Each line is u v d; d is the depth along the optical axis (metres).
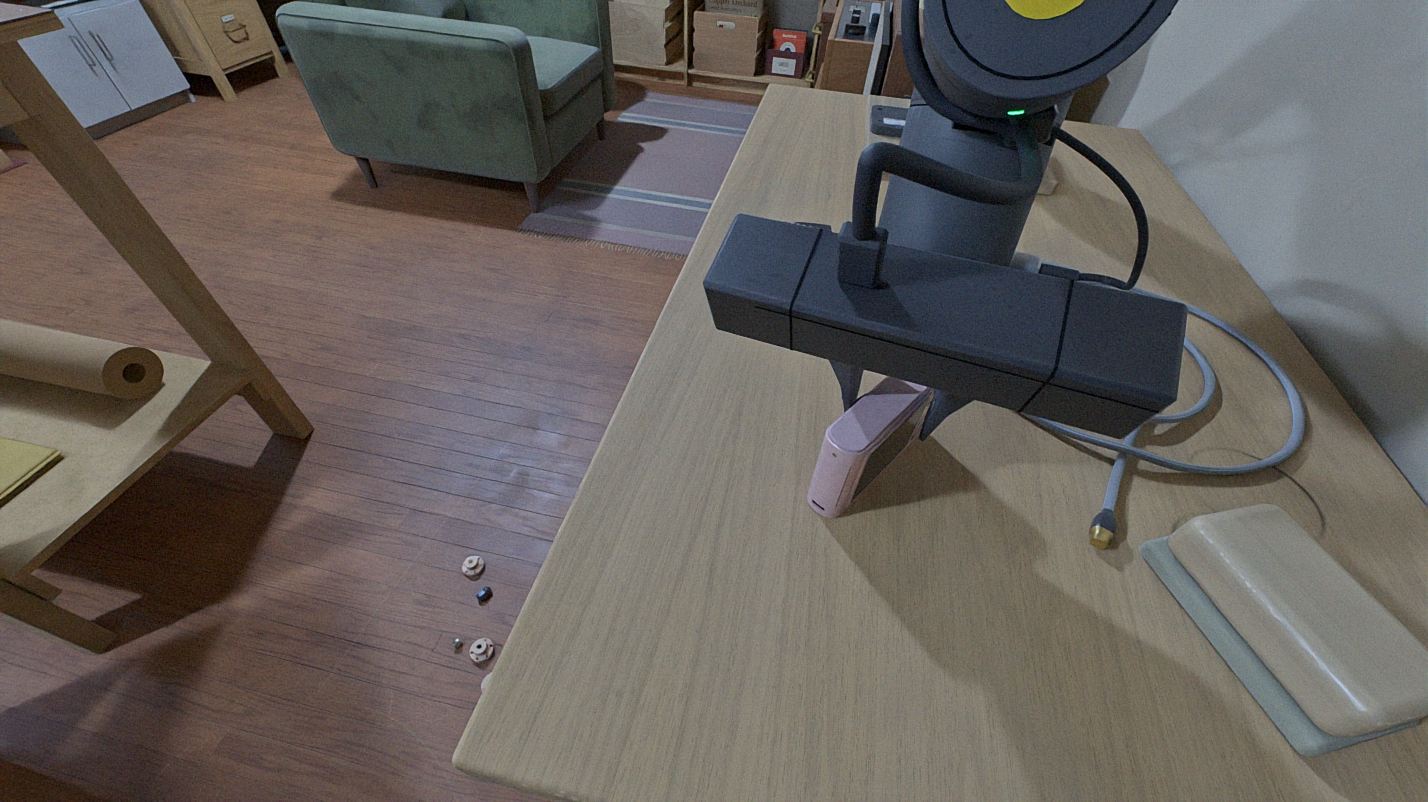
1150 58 0.797
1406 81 0.427
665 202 2.212
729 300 0.166
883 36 0.934
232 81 2.866
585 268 1.888
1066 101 0.197
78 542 1.145
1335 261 0.457
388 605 1.088
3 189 2.055
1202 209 0.627
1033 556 0.307
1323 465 0.362
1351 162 0.459
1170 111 0.724
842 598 0.286
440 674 1.008
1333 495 0.346
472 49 1.674
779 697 0.253
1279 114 0.544
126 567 1.115
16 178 2.113
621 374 1.551
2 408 1.069
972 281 0.150
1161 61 0.767
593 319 1.708
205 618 1.055
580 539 0.301
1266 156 0.550
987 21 0.135
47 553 0.890
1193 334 0.451
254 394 1.204
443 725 0.954
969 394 0.160
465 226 2.032
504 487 1.283
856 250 0.142
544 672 0.255
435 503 1.247
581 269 1.883
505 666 0.256
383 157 2.023
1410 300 0.395
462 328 1.651
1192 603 0.283
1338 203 0.464
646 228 2.072
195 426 1.079
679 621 0.274
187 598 1.080
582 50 2.137
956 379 0.156
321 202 2.098
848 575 0.295
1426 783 0.242
